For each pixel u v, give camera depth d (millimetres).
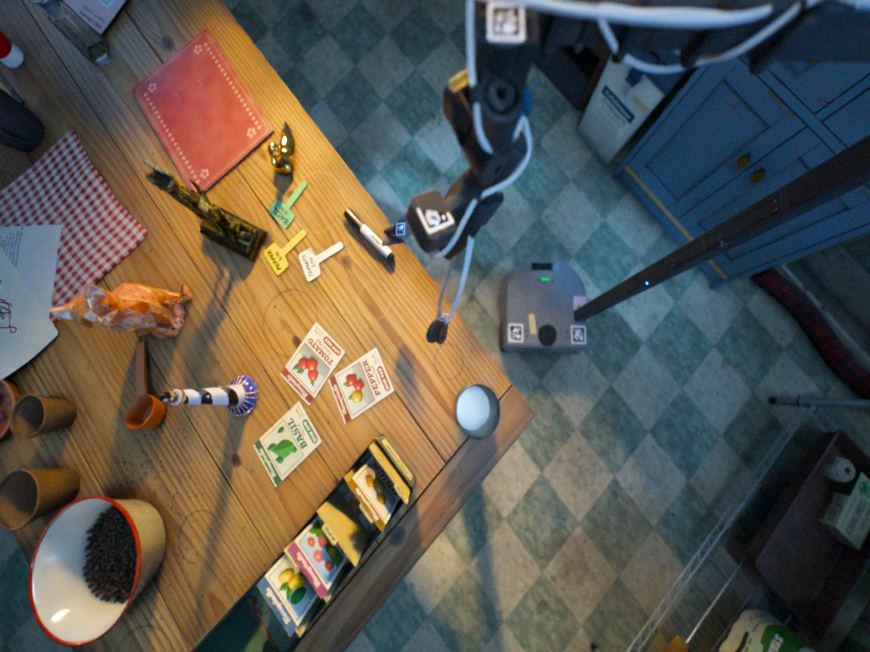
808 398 1188
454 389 610
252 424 604
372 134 1512
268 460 593
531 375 1356
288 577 502
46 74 709
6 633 1241
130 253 652
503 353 1369
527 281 1245
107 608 535
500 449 594
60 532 524
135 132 688
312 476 591
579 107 1506
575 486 1295
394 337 624
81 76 708
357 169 1489
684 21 215
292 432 599
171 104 690
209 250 651
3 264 645
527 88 1516
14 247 650
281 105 694
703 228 1270
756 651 989
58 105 698
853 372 1283
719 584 1242
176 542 578
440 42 1575
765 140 947
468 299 1402
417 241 366
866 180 400
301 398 610
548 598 1241
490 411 587
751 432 1317
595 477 1299
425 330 625
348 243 650
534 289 1240
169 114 687
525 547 1266
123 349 625
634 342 1370
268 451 595
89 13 718
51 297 638
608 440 1318
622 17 214
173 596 566
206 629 558
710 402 1334
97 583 548
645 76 1109
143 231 656
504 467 1307
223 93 693
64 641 487
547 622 1230
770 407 1329
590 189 1465
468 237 406
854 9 258
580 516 1280
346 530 517
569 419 1330
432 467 591
